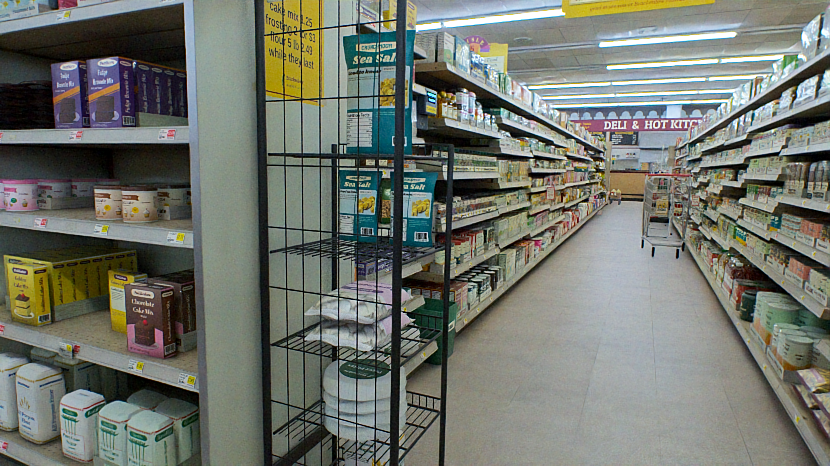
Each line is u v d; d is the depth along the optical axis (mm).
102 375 1760
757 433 2021
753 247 3484
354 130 1328
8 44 1663
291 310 1367
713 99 17526
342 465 1681
